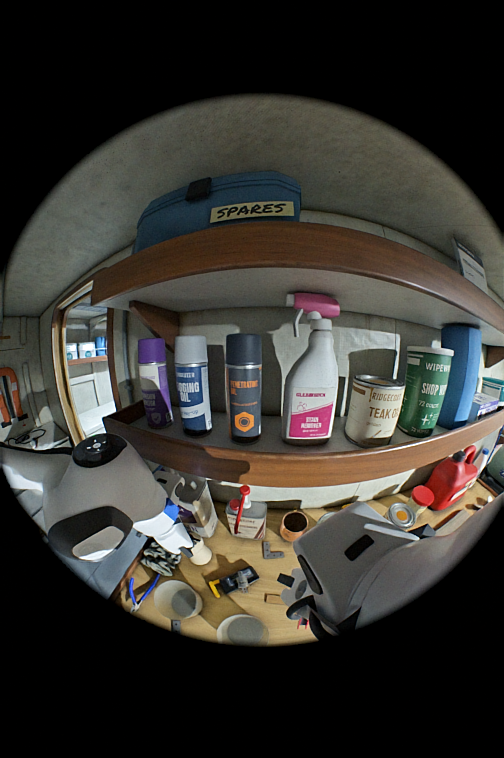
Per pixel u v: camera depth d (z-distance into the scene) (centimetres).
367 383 22.9
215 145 9.6
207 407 28.9
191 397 26.1
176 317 36.0
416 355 22.8
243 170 16.8
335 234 12.6
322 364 23.5
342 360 35.4
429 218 15.0
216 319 36.8
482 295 9.1
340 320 33.8
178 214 16.1
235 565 23.0
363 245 12.4
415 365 23.2
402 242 26.7
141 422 30.0
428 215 14.3
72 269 30.4
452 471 23.5
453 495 19.3
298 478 17.9
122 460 11.0
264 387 38.4
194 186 13.4
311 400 24.2
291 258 13.7
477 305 10.0
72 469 6.7
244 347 23.7
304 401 24.3
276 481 18.3
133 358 41.4
